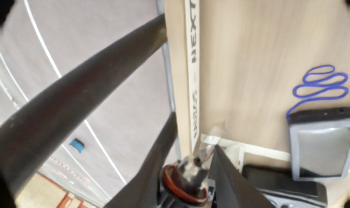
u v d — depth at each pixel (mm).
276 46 140
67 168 5734
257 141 220
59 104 78
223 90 188
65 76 89
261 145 222
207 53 167
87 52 456
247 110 194
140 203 60
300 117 164
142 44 135
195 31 138
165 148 236
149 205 72
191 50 137
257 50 148
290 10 119
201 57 172
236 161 215
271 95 171
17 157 59
